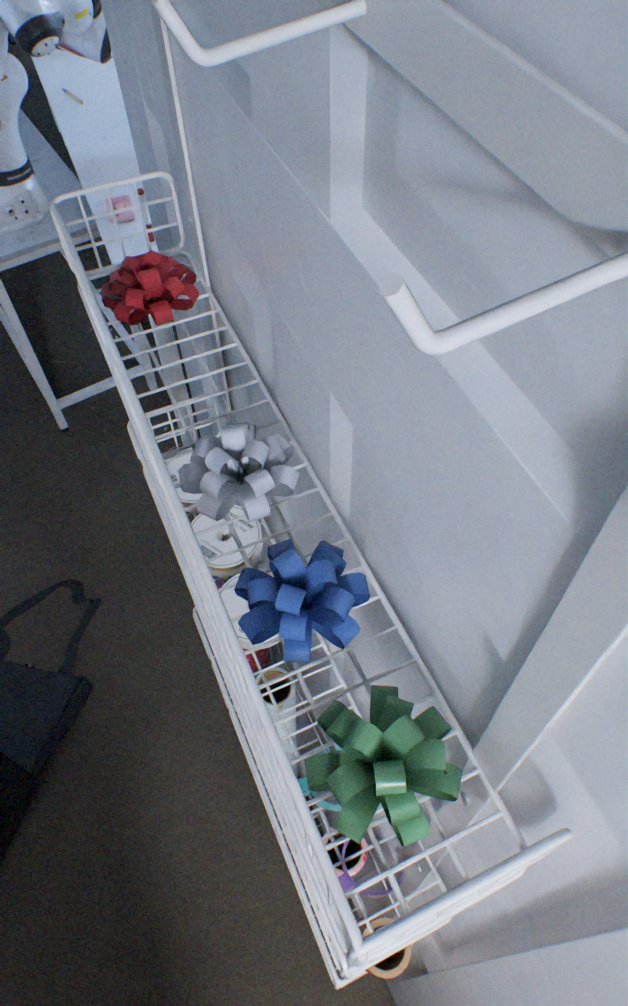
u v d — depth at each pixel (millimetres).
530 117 167
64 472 2365
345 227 314
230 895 1636
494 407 249
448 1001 809
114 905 1625
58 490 2322
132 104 675
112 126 2115
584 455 220
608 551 204
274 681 415
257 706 328
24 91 1810
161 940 1585
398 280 120
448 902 281
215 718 1877
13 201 1942
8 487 2330
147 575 2133
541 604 263
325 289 360
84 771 1800
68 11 1577
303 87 298
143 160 728
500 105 175
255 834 1711
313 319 395
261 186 398
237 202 455
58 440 2448
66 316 2829
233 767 1803
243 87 382
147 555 2174
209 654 1127
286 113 326
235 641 346
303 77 295
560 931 377
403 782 342
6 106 1792
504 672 339
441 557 341
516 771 357
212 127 448
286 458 505
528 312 139
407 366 299
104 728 1863
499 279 220
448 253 247
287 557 415
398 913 908
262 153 376
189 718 1878
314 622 433
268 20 308
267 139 362
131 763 1811
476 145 207
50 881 1655
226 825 1723
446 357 268
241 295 549
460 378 262
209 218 573
